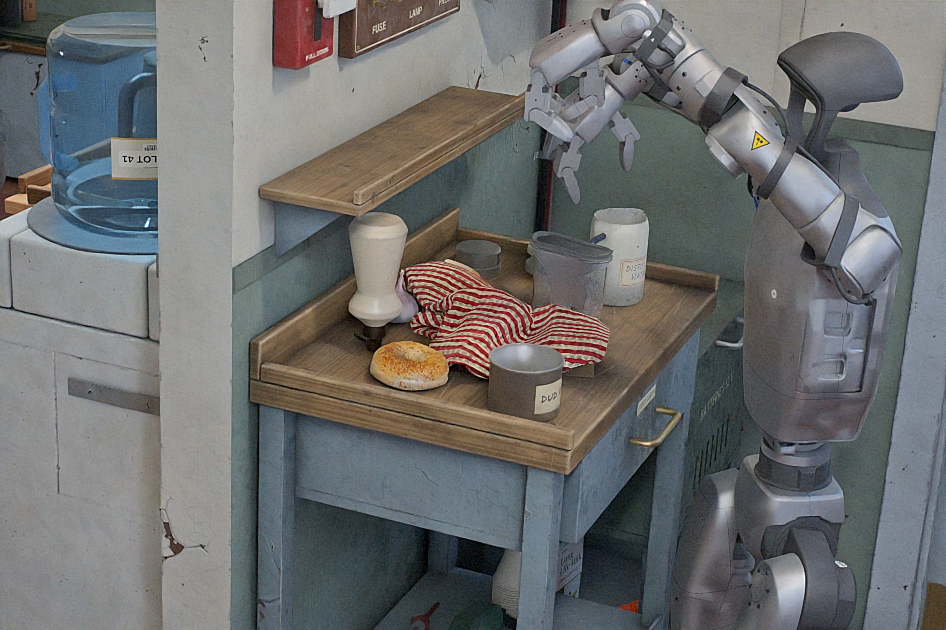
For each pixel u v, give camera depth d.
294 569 2.535
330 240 2.444
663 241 3.183
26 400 2.537
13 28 5.587
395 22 2.451
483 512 2.283
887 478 3.154
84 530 2.570
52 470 2.559
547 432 2.159
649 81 2.402
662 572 2.816
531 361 2.276
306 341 2.397
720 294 3.067
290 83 2.257
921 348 3.057
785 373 2.207
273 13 2.184
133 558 2.552
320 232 2.403
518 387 2.199
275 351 2.320
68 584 2.614
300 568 2.553
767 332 2.224
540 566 2.234
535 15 2.992
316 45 2.222
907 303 3.051
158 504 2.506
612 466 2.350
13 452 2.576
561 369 2.223
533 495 2.206
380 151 2.390
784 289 2.174
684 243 3.170
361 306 2.357
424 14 2.532
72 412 2.513
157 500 2.504
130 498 2.521
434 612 2.865
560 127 2.135
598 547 3.427
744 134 2.044
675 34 2.090
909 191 2.990
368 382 2.308
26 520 2.606
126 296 2.414
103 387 2.472
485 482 2.268
